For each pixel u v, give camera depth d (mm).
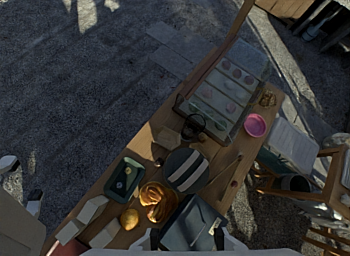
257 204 1434
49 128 1440
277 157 969
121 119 1539
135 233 526
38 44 1711
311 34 2137
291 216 1435
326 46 2134
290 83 1960
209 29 2094
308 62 2143
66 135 1428
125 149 615
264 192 1355
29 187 1246
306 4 1942
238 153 664
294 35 2291
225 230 160
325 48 2160
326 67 2156
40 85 1555
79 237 500
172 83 1740
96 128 1497
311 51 2231
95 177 1342
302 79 2014
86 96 1575
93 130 1469
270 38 2192
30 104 1475
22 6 1870
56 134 1414
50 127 1445
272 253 113
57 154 1364
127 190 563
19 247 183
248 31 2179
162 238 459
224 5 2316
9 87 1502
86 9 1964
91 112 1524
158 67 1784
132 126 1530
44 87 1552
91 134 1464
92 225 517
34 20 1819
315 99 1942
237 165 635
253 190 1477
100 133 1473
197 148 649
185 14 2134
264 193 1472
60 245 481
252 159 663
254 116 715
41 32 1764
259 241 1328
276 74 1977
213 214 498
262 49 2100
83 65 1688
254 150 677
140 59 1797
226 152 659
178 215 490
